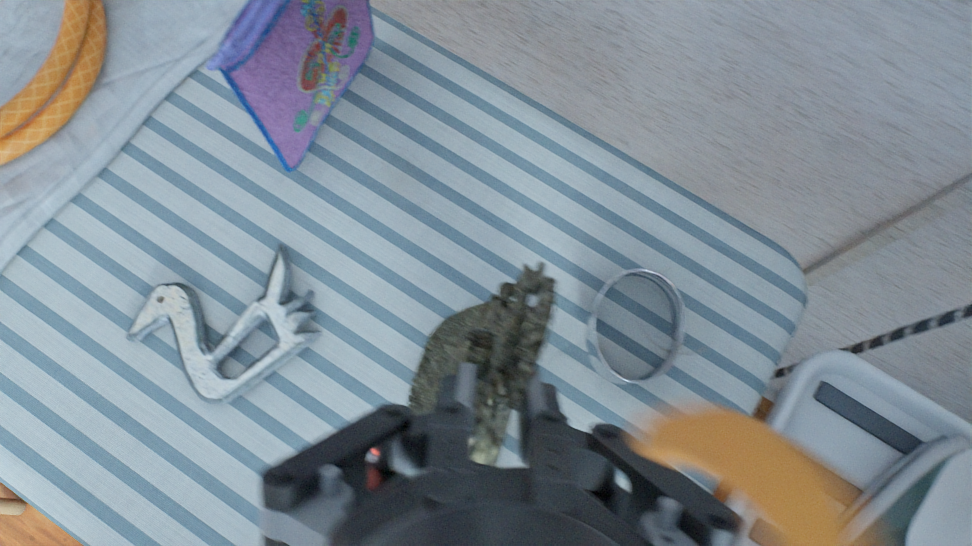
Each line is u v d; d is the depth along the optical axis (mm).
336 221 406
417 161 420
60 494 355
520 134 429
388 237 405
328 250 401
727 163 669
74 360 375
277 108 352
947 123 486
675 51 582
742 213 724
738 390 387
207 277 393
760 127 600
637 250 409
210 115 423
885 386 399
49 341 378
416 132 426
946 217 561
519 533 120
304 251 400
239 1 444
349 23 387
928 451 377
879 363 819
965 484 320
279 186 411
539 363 387
